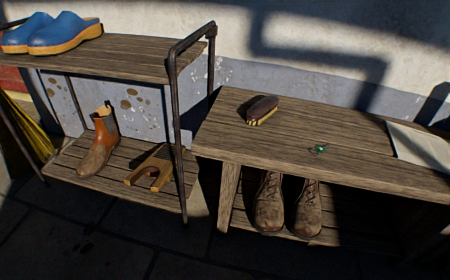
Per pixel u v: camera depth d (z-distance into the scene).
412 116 0.722
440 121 0.703
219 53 0.745
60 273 0.668
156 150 0.966
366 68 0.666
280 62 0.721
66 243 0.750
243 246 0.809
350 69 0.681
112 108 1.005
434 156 0.566
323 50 0.665
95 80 0.924
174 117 0.513
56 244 0.741
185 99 0.893
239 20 0.664
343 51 0.652
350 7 0.572
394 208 0.831
